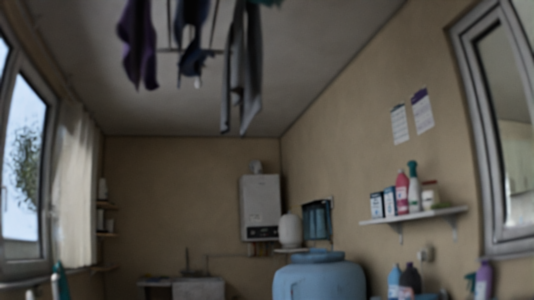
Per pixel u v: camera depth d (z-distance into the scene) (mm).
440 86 1493
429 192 1383
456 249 1343
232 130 3944
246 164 4129
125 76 2474
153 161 3905
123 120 3410
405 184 1612
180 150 4003
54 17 1616
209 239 3829
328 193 2835
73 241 2226
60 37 1830
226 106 1417
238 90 1159
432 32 1517
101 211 3227
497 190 1172
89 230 2677
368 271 2130
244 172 4100
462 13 1289
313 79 2726
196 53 1111
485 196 1233
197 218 3858
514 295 892
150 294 3533
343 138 2573
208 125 3729
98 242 3410
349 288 1850
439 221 1488
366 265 2163
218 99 3043
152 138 3965
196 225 3837
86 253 2566
